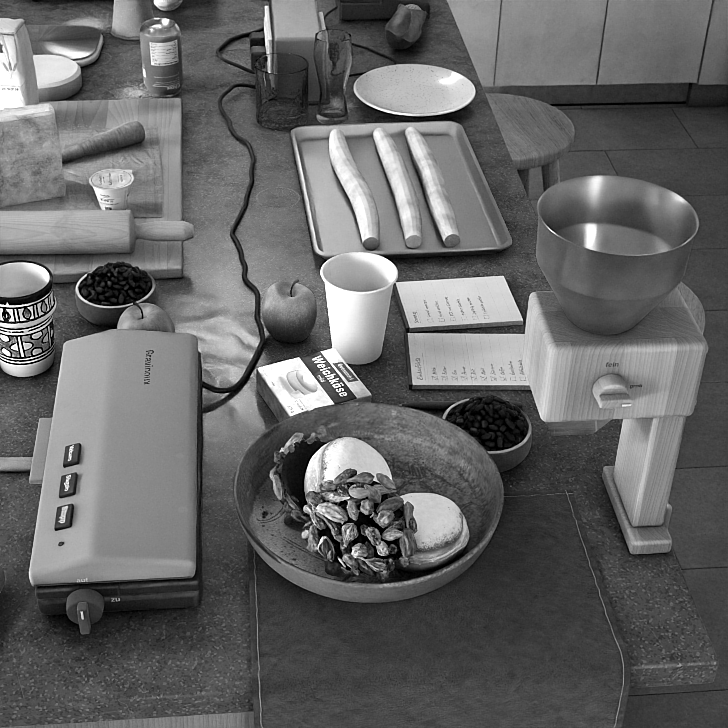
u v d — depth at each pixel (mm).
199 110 2099
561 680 1172
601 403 1153
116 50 2288
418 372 1524
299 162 1923
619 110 4279
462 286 1679
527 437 1381
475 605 1231
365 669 1161
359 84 2146
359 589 1167
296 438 1291
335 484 1196
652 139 4111
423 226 1812
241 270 1710
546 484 1380
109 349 1427
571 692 1180
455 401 1479
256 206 1849
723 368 3118
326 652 1178
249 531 1216
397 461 1364
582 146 4058
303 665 1163
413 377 1516
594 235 1209
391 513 1162
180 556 1184
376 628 1204
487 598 1239
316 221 1815
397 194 1832
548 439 1442
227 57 2275
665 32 4103
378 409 1380
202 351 1560
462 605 1230
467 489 1325
